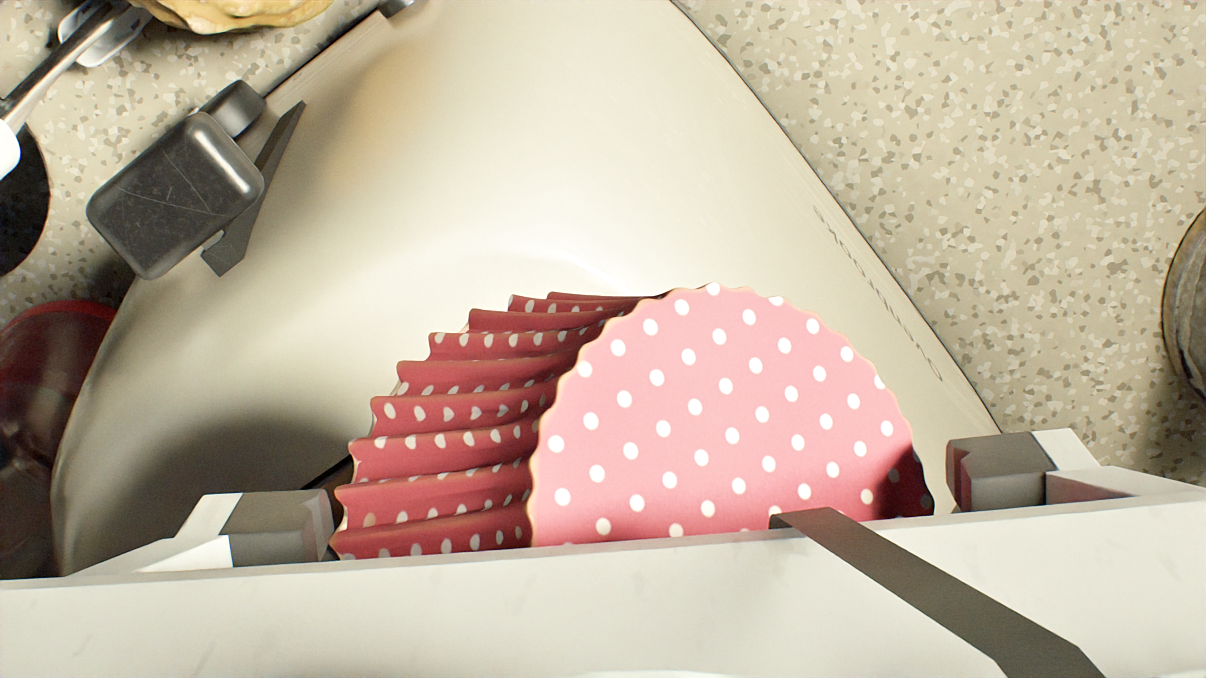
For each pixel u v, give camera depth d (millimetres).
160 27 503
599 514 186
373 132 366
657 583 145
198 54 506
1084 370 542
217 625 144
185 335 351
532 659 133
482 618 141
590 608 141
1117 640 127
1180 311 525
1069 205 519
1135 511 150
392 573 151
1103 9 493
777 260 392
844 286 438
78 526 352
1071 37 497
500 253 323
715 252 357
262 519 195
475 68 374
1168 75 501
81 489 350
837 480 203
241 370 336
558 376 189
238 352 337
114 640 142
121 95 512
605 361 191
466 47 388
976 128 510
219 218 351
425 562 154
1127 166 513
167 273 393
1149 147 510
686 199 363
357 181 348
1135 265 526
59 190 525
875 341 433
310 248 340
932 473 404
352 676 133
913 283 531
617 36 416
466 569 151
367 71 416
